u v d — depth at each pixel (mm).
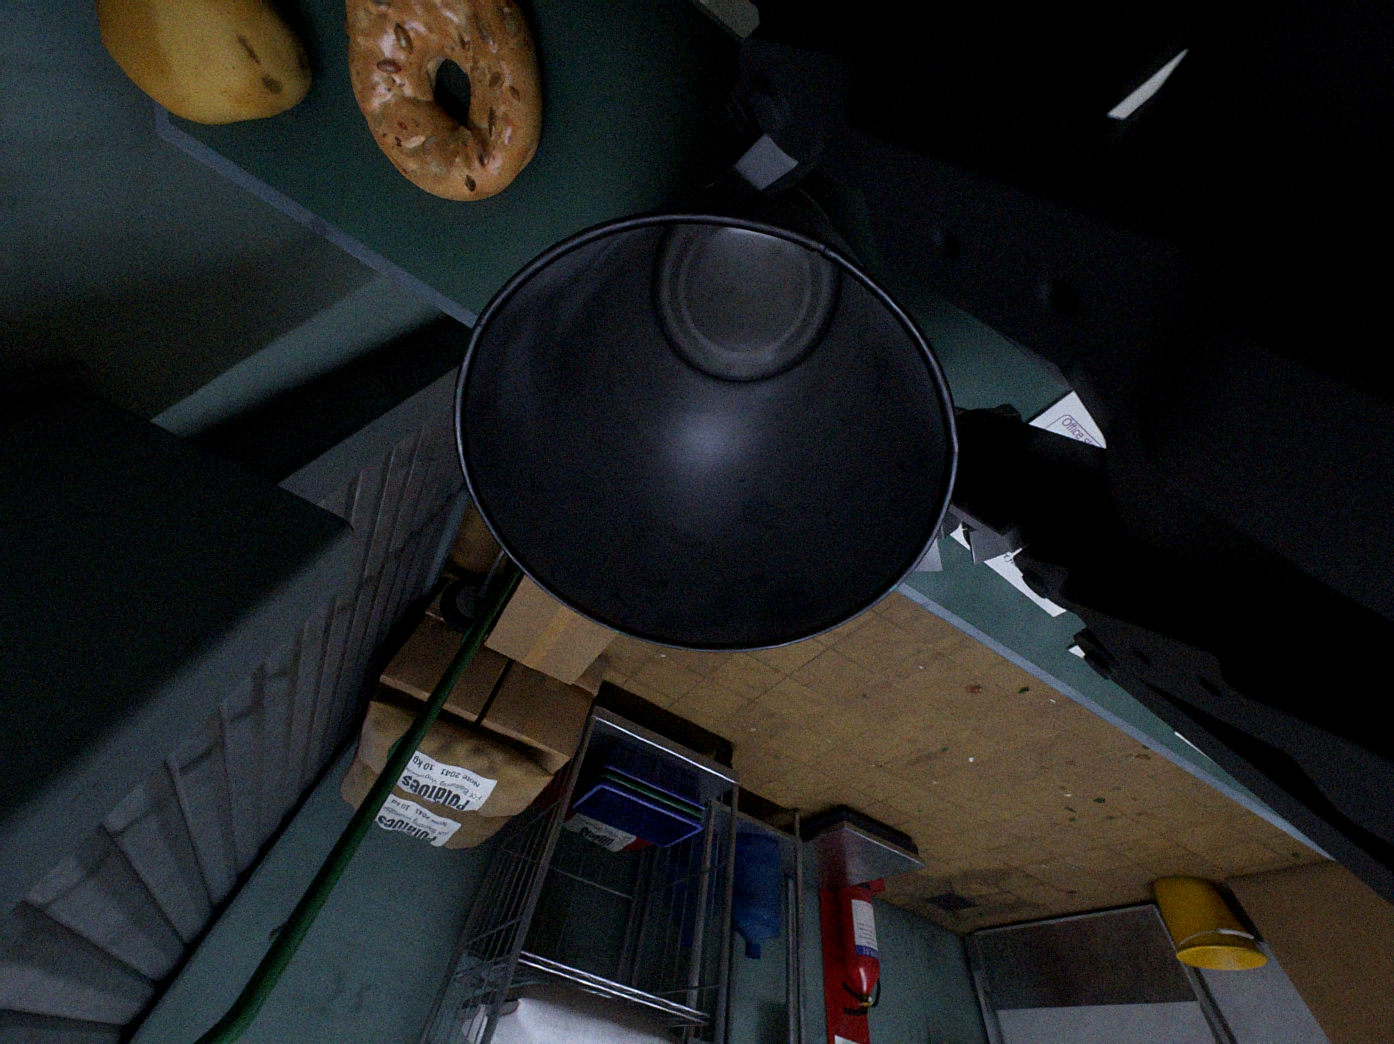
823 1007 2165
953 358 261
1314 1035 1701
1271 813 459
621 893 1982
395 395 599
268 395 483
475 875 1828
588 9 203
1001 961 2507
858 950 2231
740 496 187
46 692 214
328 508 645
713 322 267
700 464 207
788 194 153
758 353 273
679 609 141
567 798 1443
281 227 392
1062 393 263
